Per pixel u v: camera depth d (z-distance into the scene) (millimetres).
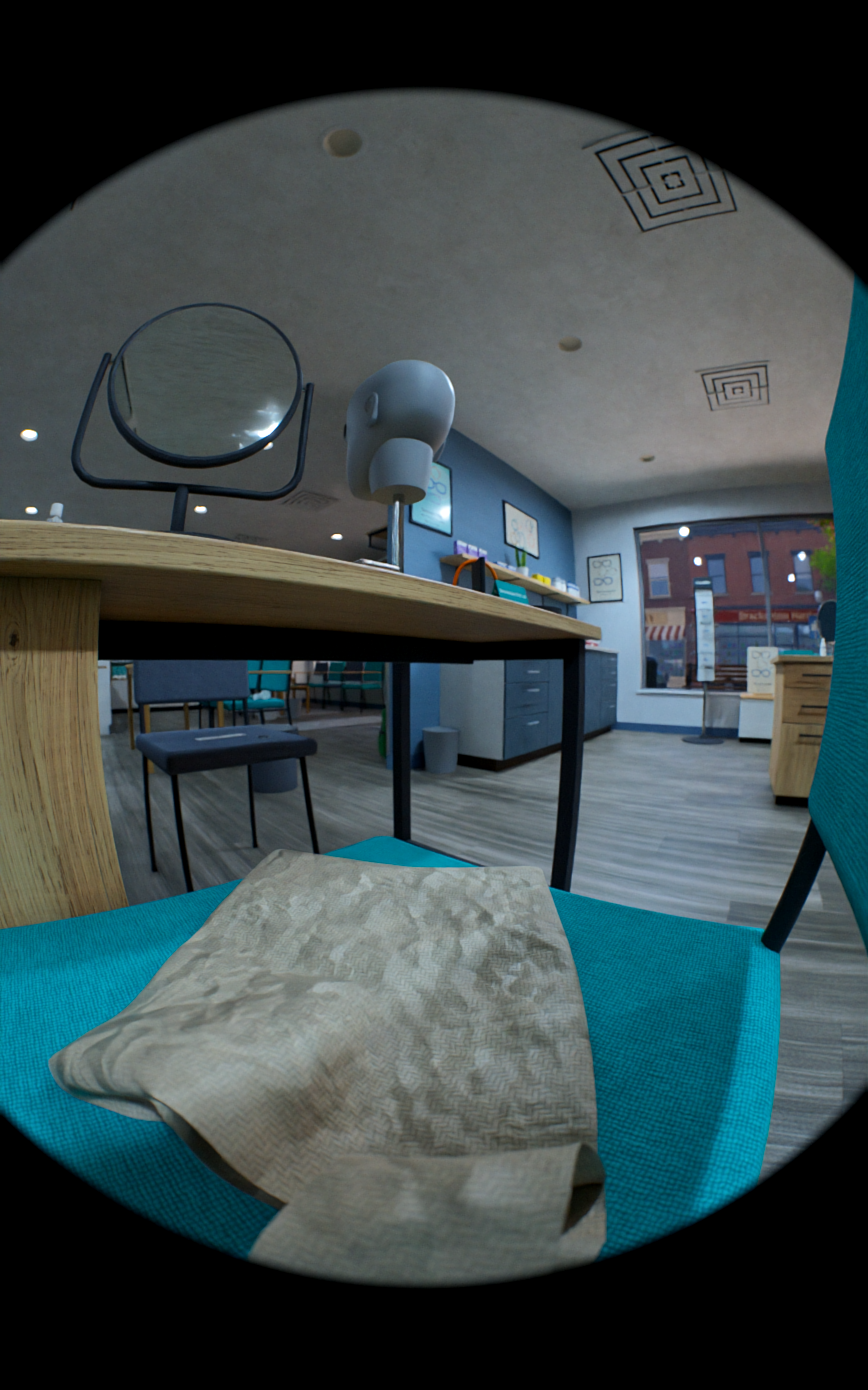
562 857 883
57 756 234
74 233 599
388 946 233
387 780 2517
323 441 3252
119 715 5575
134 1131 70
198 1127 60
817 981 459
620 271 1226
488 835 1617
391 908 285
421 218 1053
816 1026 351
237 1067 90
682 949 202
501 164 714
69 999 128
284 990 160
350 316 1745
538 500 4170
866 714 109
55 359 1372
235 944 222
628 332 1685
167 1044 90
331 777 2558
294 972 201
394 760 1265
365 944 232
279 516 5042
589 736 3978
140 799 1812
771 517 3183
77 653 247
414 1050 147
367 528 5737
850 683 134
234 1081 84
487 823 1758
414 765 2852
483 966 213
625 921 249
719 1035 122
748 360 1560
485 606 543
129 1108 79
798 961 546
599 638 873
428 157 700
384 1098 116
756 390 1798
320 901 284
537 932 233
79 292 974
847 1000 363
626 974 191
